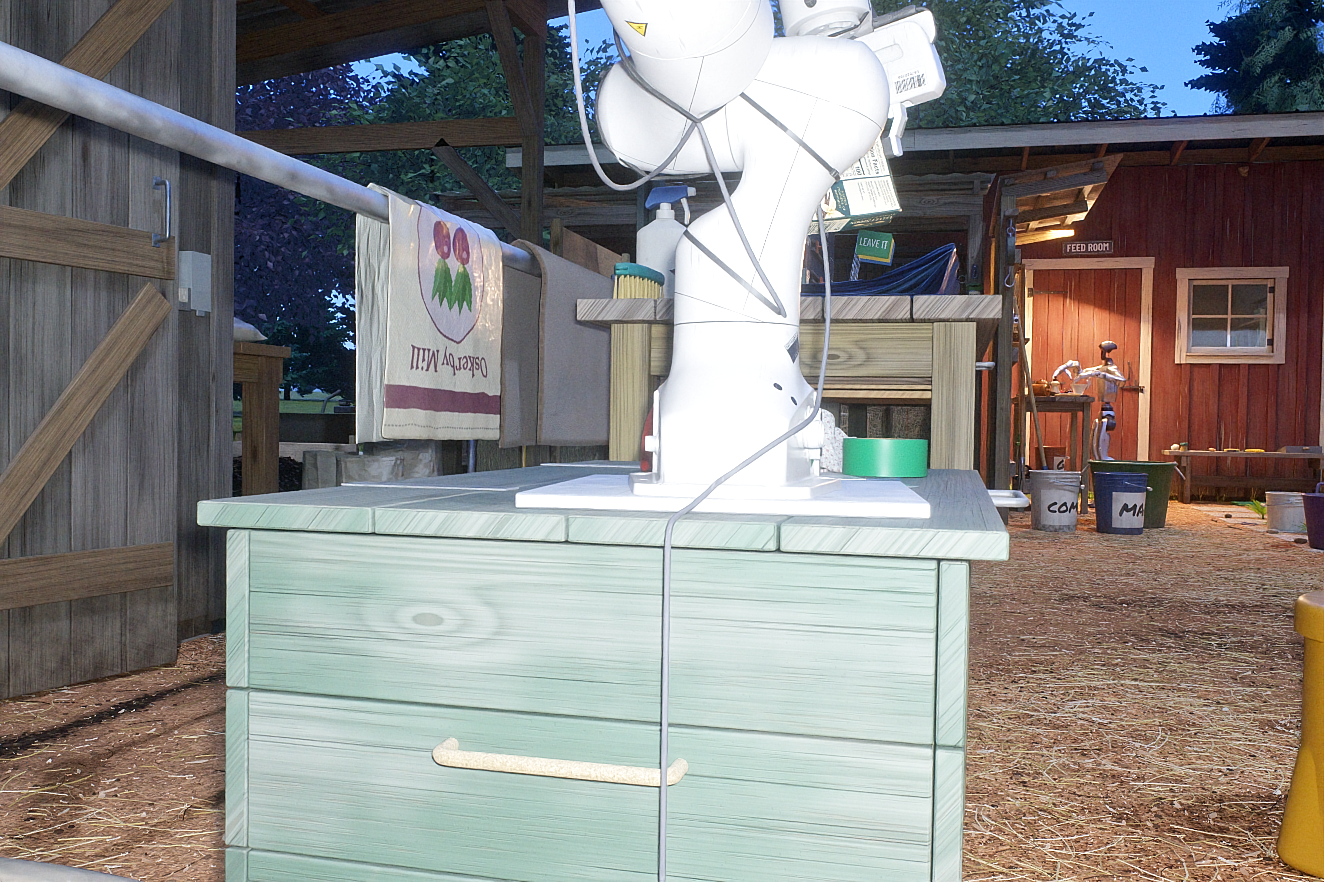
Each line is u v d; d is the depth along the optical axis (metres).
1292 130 9.284
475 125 6.031
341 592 0.902
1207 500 10.169
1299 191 9.840
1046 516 7.025
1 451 2.498
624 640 0.846
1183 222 10.071
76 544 2.667
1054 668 3.076
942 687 0.791
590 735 0.854
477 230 2.140
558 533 0.836
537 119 5.920
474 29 6.389
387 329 1.794
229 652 0.928
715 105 0.888
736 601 0.825
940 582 0.791
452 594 0.879
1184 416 10.085
